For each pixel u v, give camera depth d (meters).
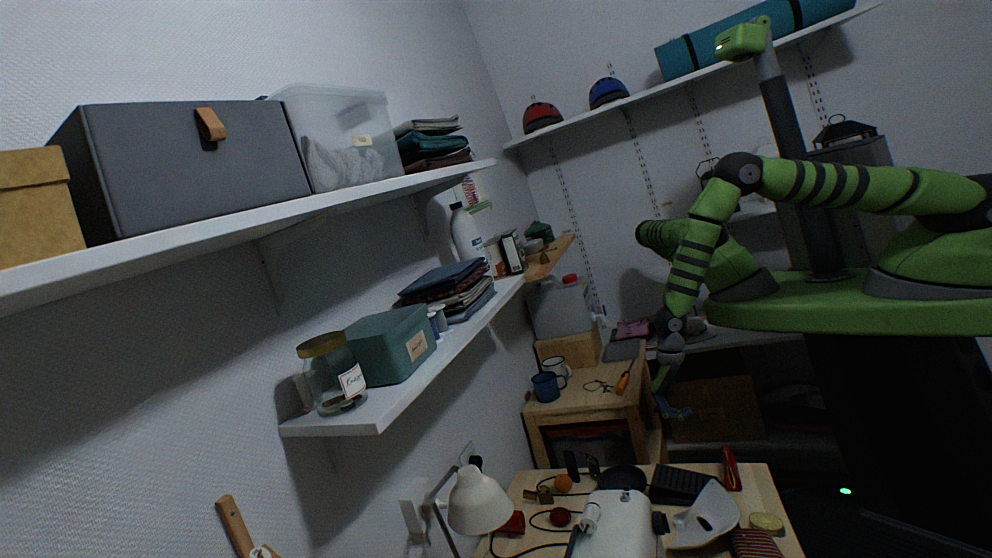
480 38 2.246
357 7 1.386
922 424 1.183
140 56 0.758
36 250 0.385
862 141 1.133
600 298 2.201
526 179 2.285
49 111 0.620
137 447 0.609
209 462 0.685
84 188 0.466
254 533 0.708
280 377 0.831
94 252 0.408
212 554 0.645
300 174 0.665
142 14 0.779
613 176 2.052
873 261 1.152
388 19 1.531
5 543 0.464
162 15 0.812
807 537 1.318
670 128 1.873
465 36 2.139
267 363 0.817
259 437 0.765
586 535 0.797
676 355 1.067
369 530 0.901
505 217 1.905
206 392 0.713
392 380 0.804
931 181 0.883
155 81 0.772
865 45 1.504
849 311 1.008
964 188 0.873
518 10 2.112
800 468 1.842
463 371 1.336
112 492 0.567
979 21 1.404
